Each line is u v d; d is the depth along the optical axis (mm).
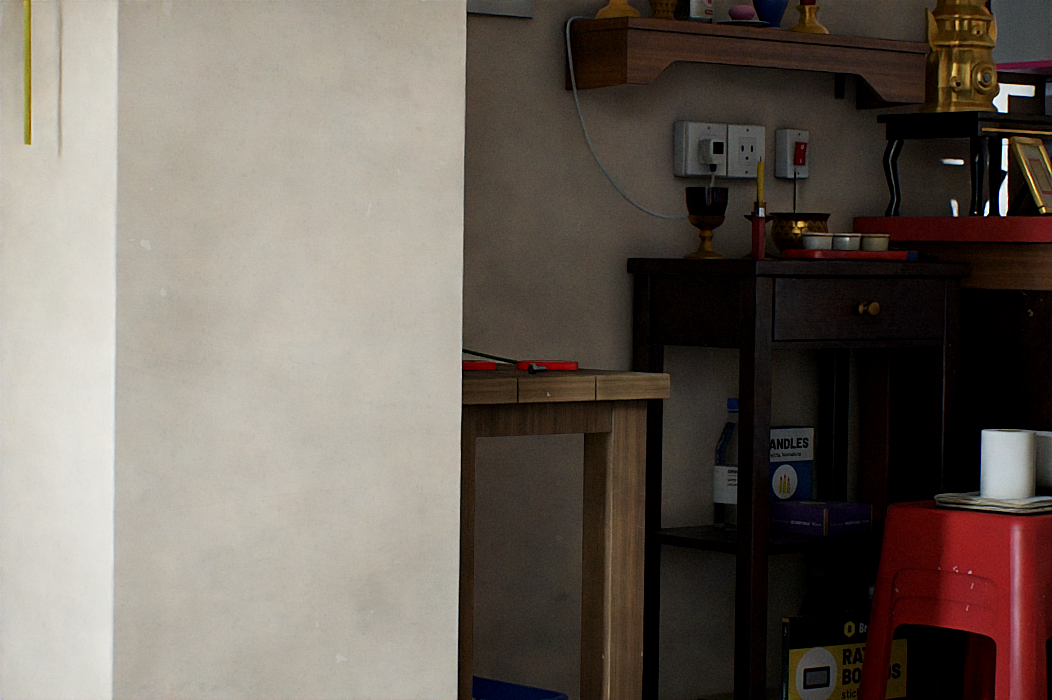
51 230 2807
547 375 3187
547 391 3152
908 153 4648
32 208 2837
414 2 2939
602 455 3261
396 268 2937
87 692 2761
